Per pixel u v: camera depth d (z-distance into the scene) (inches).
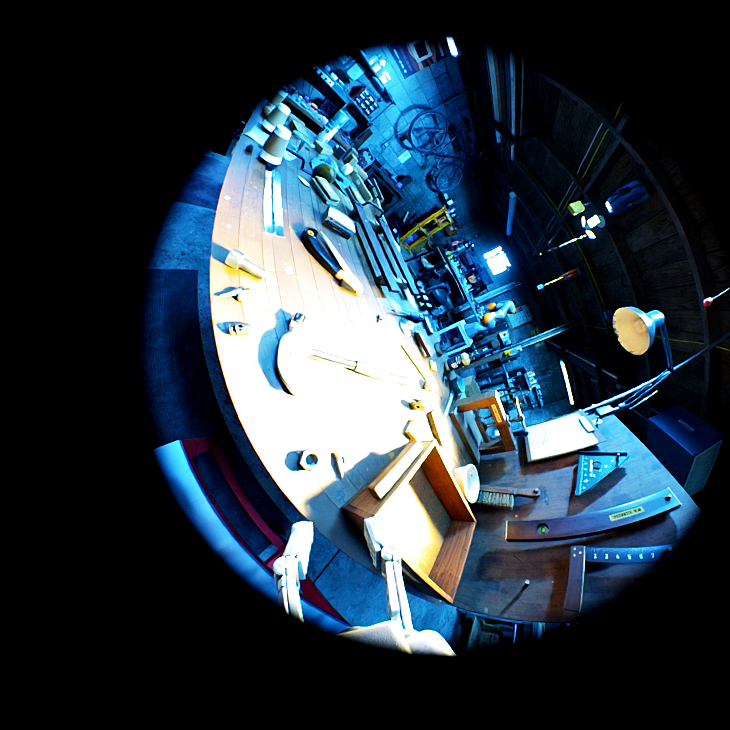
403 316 22.49
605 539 5.99
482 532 12.93
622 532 5.52
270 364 6.57
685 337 20.98
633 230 26.45
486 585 6.82
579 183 31.80
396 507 9.05
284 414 6.38
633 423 52.94
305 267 10.37
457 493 12.13
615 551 4.24
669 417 21.18
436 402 21.45
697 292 13.10
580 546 6.28
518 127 28.18
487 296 174.13
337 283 13.32
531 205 73.91
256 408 5.18
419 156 67.48
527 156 47.43
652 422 24.54
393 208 87.33
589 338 79.09
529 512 13.08
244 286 5.83
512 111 22.51
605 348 69.53
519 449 24.31
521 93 15.95
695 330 17.34
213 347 15.44
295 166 9.89
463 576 8.29
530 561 7.73
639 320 11.82
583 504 10.49
